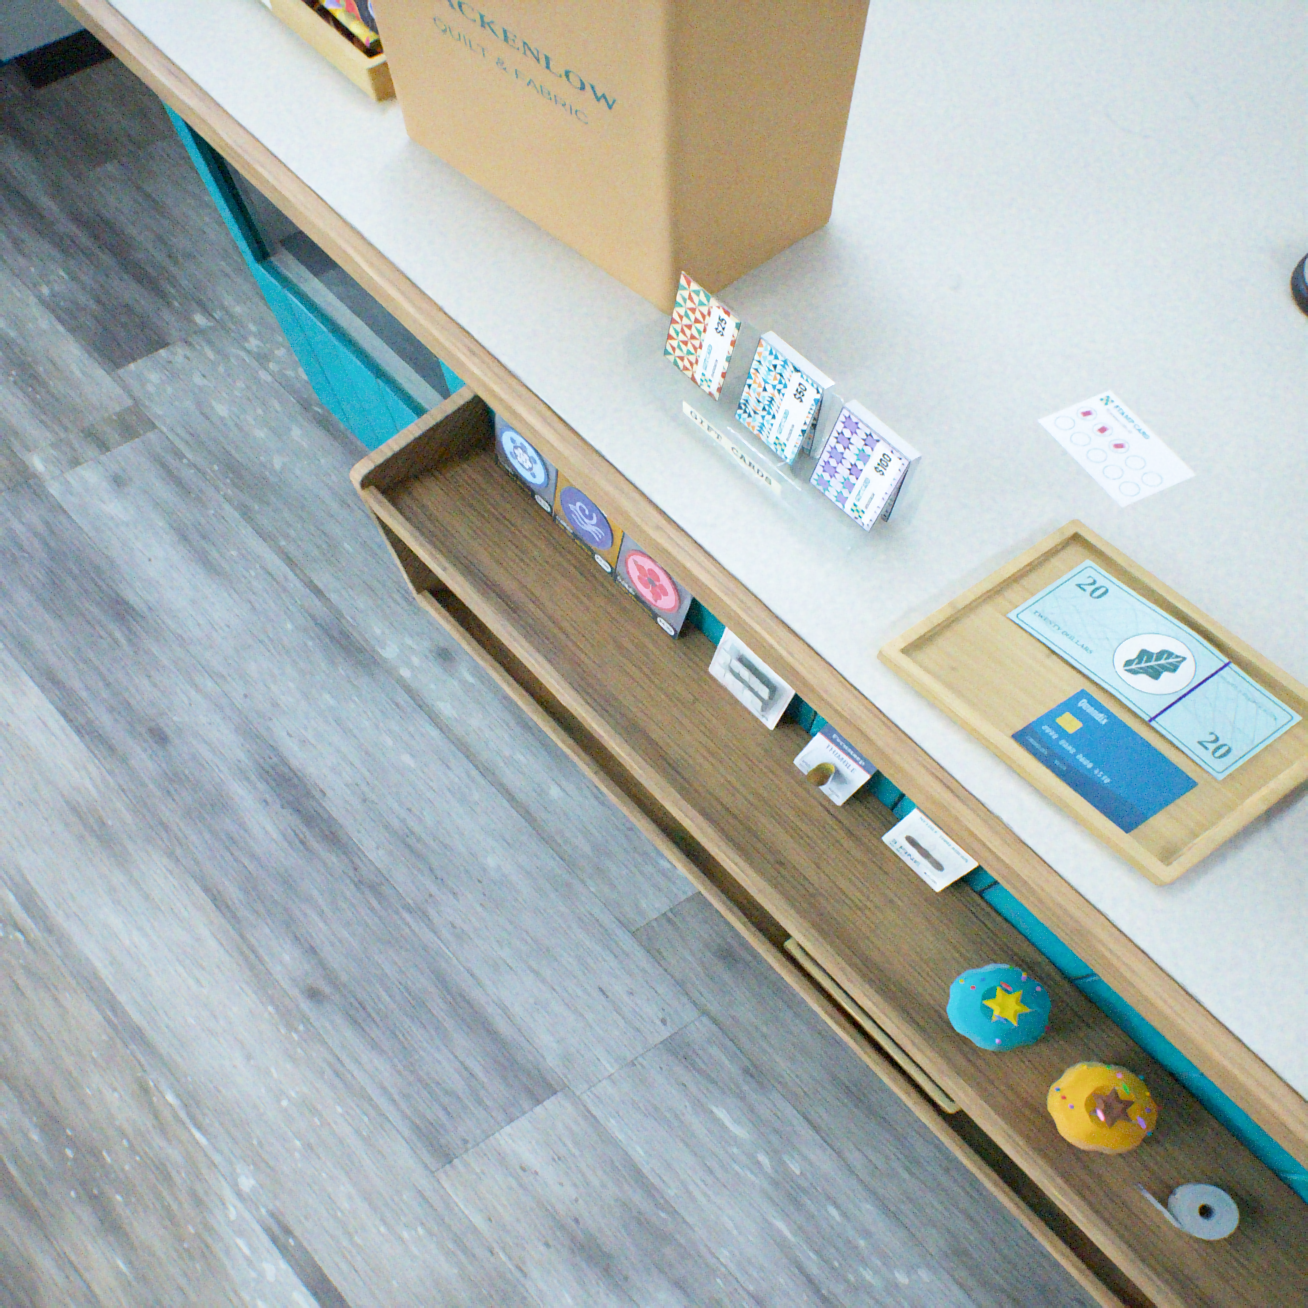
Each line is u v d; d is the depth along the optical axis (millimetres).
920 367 838
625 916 1589
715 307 755
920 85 940
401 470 1121
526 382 834
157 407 1897
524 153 817
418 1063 1518
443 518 1123
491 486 1136
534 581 1097
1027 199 896
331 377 1604
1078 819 708
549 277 868
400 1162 1474
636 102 686
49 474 1850
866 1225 1446
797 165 796
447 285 866
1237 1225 892
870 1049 1164
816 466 779
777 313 856
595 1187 1463
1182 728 726
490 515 1124
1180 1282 878
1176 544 784
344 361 1460
